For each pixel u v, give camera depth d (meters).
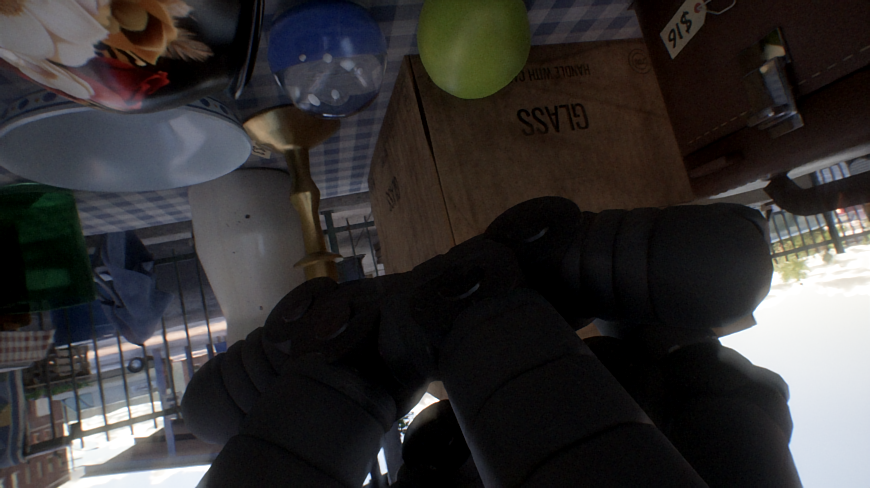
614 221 0.065
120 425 2.772
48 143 0.308
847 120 0.216
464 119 0.348
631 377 0.086
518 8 0.257
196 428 0.082
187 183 0.371
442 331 0.063
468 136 0.346
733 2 0.258
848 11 0.208
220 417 0.081
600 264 0.062
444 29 0.252
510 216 0.076
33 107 0.239
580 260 0.065
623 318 0.066
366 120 0.441
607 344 0.094
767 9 0.241
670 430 0.077
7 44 0.129
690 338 0.087
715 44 0.274
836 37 0.214
